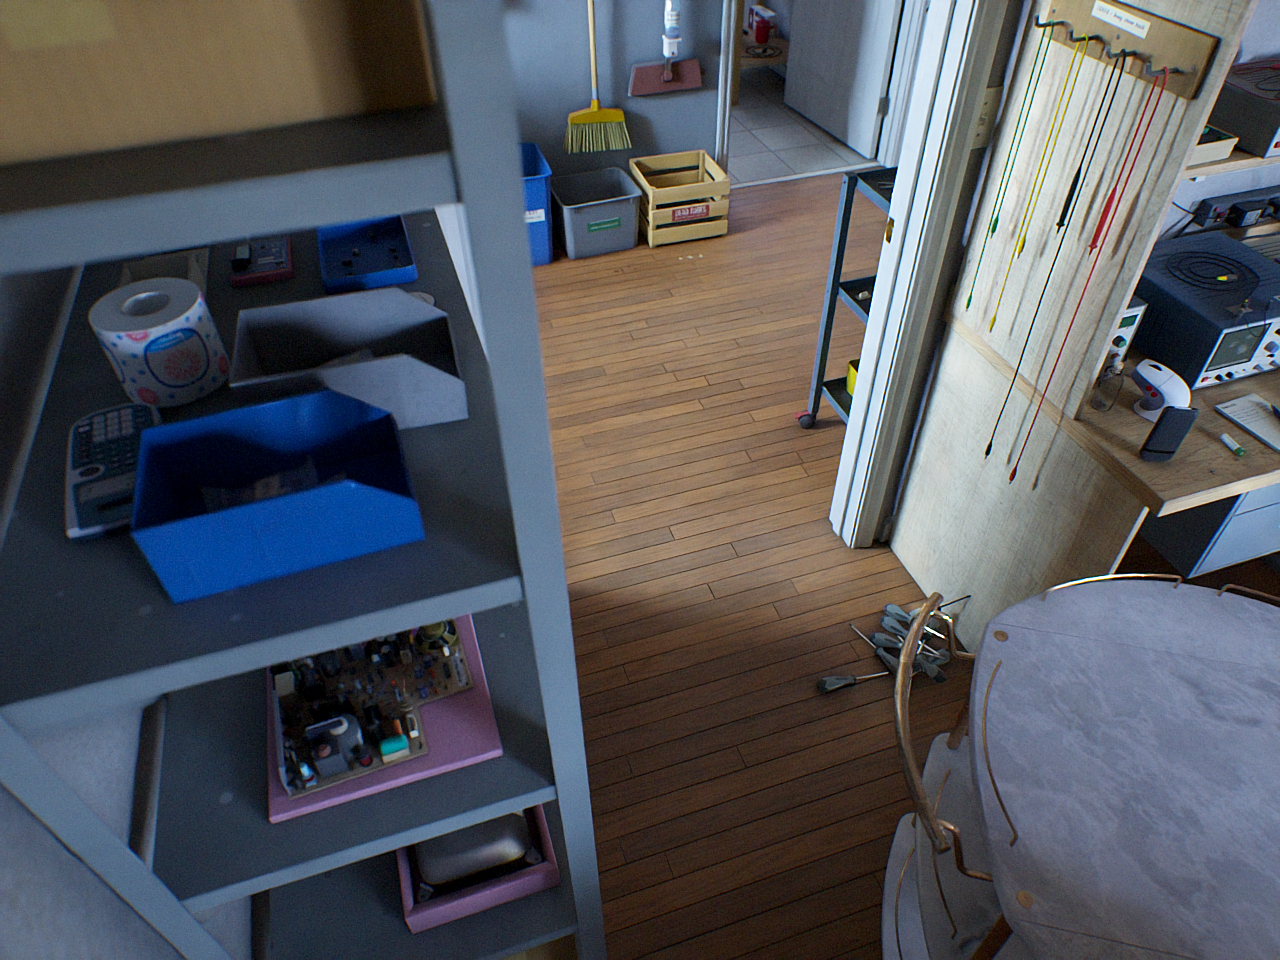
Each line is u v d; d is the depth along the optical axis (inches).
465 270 59.99
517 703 39.97
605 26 136.47
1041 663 51.33
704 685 84.00
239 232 17.94
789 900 69.14
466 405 33.37
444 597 27.13
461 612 27.84
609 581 93.87
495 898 47.75
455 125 17.76
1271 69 63.95
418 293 38.22
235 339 31.87
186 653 25.60
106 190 17.12
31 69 17.16
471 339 37.60
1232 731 47.86
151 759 40.13
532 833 50.58
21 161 18.12
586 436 111.90
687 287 138.87
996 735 47.90
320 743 36.87
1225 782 45.68
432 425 33.29
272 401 29.08
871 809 74.58
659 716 81.57
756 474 106.12
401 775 36.92
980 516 79.16
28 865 28.31
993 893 53.94
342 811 36.27
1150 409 64.28
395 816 36.07
